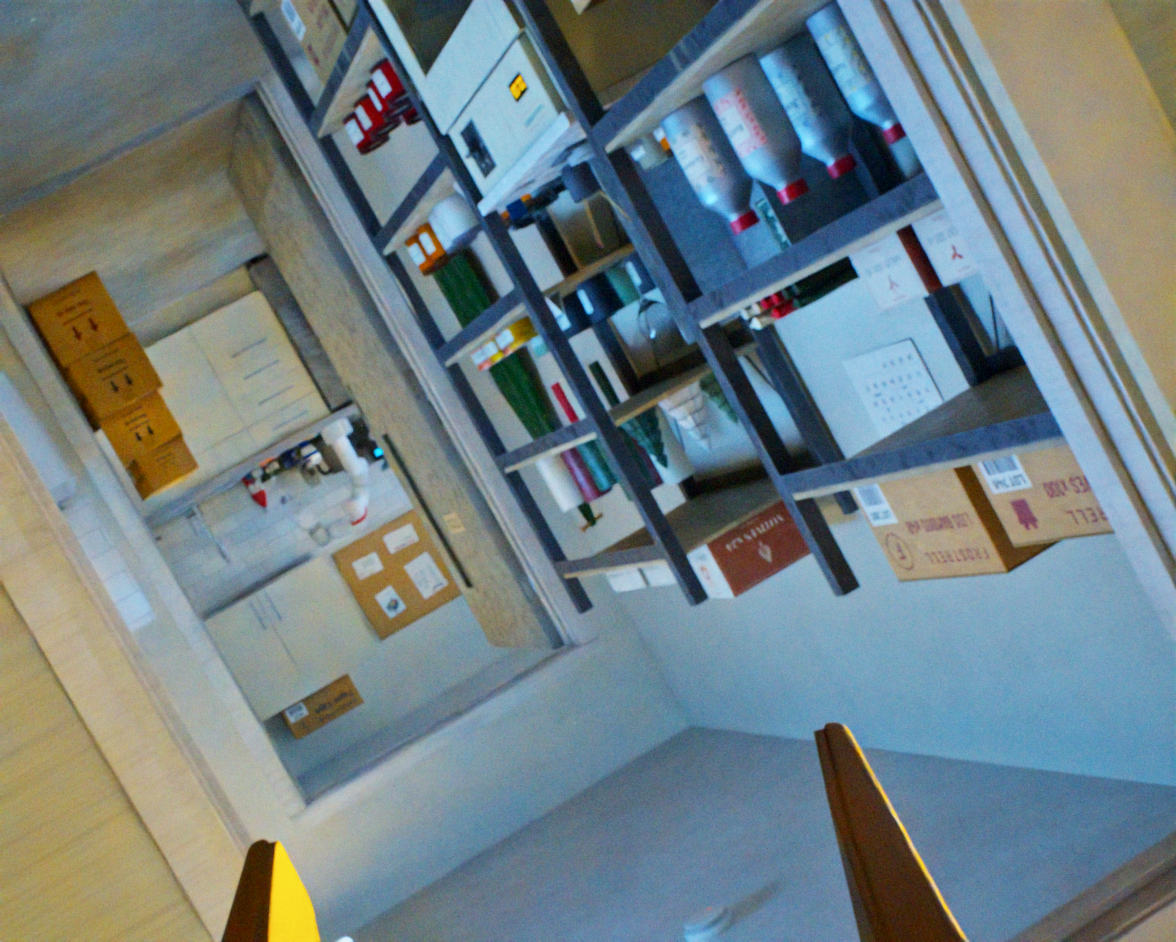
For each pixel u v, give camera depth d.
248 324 8.643
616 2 2.870
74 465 5.241
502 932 4.518
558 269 4.523
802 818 4.101
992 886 3.152
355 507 8.854
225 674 5.314
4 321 5.186
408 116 4.102
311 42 4.101
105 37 4.233
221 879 1.598
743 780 4.675
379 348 5.625
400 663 9.379
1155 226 1.688
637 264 3.703
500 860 5.250
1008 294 1.846
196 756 1.656
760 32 2.363
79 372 6.848
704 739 5.336
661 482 4.041
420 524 9.386
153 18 4.289
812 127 2.652
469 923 4.767
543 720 5.520
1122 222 1.687
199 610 9.165
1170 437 1.738
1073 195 1.684
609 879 4.461
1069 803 3.330
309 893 5.375
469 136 3.300
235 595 9.201
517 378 5.144
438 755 5.454
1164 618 1.927
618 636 5.569
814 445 3.608
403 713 9.381
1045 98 1.674
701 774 4.963
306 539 9.275
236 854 1.606
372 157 5.419
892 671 3.984
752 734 5.086
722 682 5.100
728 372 2.837
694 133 2.708
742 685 4.956
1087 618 3.111
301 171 5.495
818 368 3.524
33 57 4.094
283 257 6.276
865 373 3.352
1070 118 1.676
